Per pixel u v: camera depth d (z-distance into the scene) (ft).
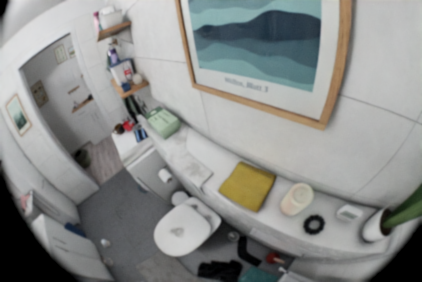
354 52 0.501
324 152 0.882
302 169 1.116
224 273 1.775
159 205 4.014
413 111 0.279
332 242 0.538
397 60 0.316
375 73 0.449
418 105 0.240
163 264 1.968
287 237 0.902
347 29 0.443
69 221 1.664
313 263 1.045
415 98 0.257
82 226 2.101
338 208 0.824
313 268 0.883
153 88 2.643
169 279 1.470
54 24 1.849
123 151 3.061
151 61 2.108
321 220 0.765
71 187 2.874
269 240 1.537
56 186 2.165
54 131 4.496
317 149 0.919
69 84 5.287
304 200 0.804
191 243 2.022
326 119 0.724
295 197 0.850
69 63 5.015
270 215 1.012
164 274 1.615
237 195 1.187
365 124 0.582
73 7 2.243
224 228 3.283
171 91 2.096
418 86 0.225
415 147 0.257
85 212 2.811
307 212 0.929
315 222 0.806
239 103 1.170
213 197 1.637
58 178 2.375
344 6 0.398
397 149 0.402
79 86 5.903
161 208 3.912
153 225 3.263
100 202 3.570
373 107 0.514
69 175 2.910
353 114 0.629
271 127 1.142
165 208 3.927
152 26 1.602
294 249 1.142
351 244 0.396
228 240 2.898
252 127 1.298
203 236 2.197
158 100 2.773
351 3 0.392
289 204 0.846
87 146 6.597
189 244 1.995
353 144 0.683
